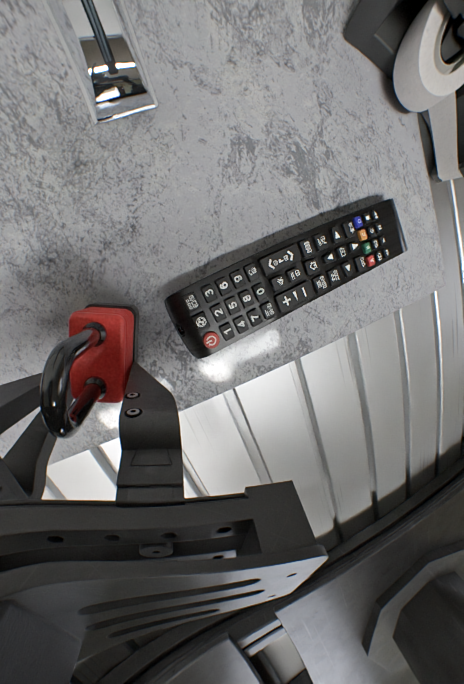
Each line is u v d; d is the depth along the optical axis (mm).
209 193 157
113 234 148
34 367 151
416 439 268
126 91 116
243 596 58
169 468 70
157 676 214
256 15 136
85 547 65
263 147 157
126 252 152
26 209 129
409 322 225
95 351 113
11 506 54
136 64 110
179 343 173
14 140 119
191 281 166
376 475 262
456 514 260
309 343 198
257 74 144
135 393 93
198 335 155
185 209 155
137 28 122
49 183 129
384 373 229
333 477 242
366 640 266
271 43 141
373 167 180
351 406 226
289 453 220
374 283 203
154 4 122
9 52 113
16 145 120
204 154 150
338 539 293
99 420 170
